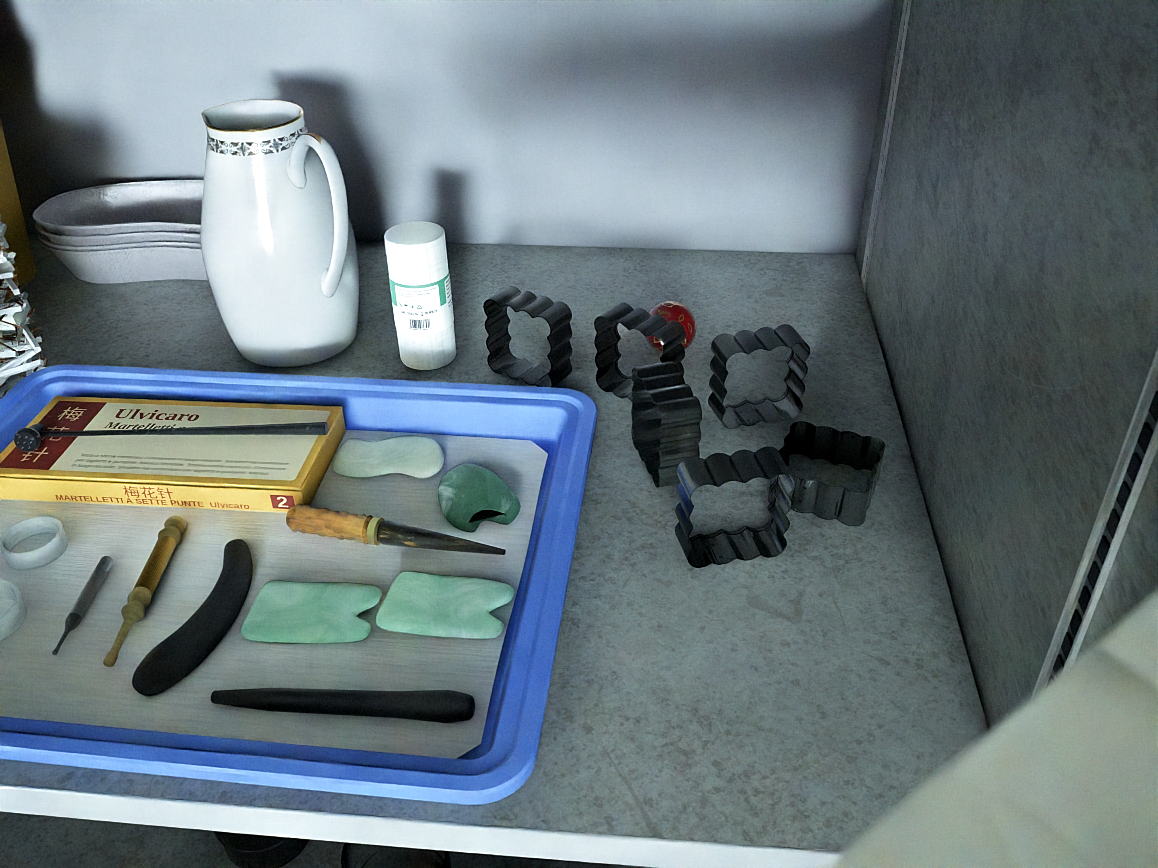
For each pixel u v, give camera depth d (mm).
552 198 900
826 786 453
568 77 837
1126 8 364
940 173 620
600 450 664
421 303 716
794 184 872
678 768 462
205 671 507
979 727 478
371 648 519
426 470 633
